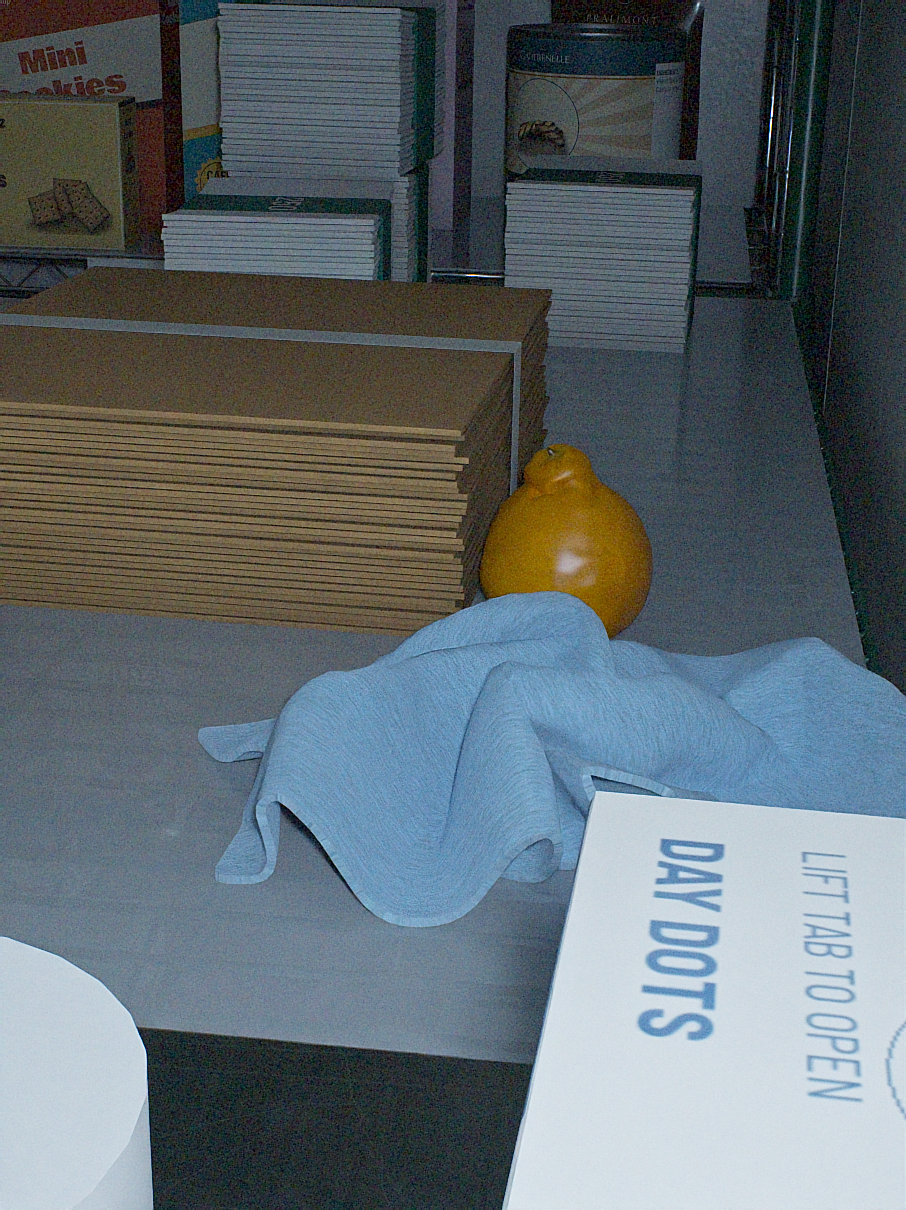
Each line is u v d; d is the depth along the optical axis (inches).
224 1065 12.64
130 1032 9.27
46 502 30.01
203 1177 11.52
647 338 49.68
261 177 50.54
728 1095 6.79
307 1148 11.81
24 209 62.69
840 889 8.25
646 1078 6.88
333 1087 12.43
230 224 42.85
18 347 33.14
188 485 29.48
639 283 49.30
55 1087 8.82
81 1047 9.14
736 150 76.05
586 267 49.37
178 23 65.96
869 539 40.83
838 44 59.63
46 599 30.71
